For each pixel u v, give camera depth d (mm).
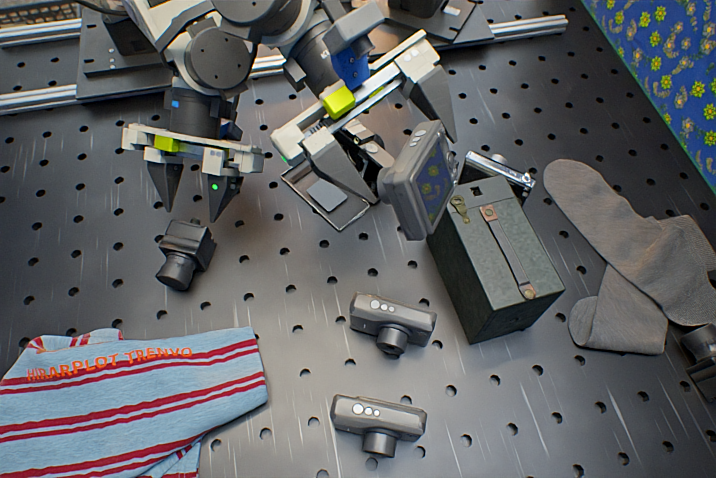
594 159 699
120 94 720
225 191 552
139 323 573
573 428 522
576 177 679
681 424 526
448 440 515
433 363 554
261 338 566
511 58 798
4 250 617
